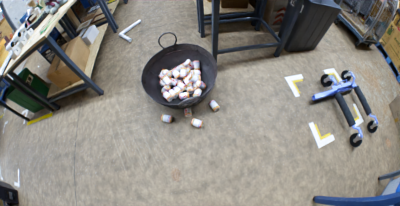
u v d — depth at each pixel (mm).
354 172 714
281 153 875
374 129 760
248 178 826
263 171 836
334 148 835
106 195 802
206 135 972
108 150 954
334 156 808
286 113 1002
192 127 1004
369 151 753
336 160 792
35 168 861
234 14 1346
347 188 673
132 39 1525
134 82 1220
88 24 1538
